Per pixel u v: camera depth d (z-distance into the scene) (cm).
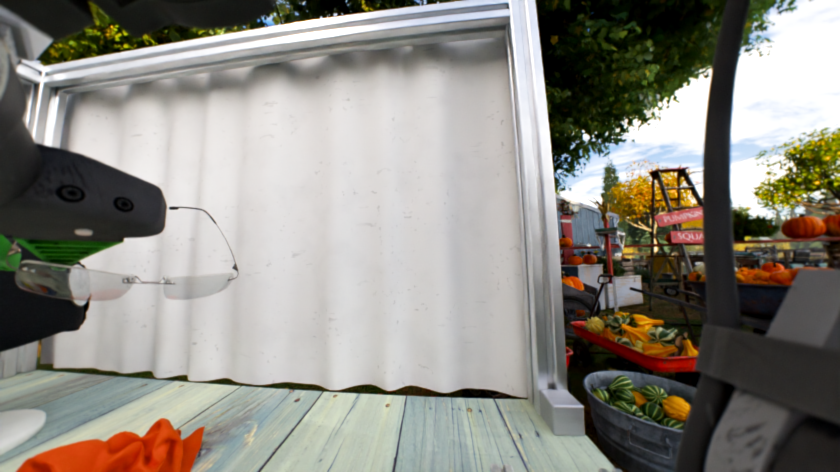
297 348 43.9
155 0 6.4
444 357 39.9
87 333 49.3
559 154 594.9
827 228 286.4
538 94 36.6
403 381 41.7
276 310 44.2
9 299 25.4
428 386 40.7
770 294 186.0
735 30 9.2
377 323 42.4
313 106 48.0
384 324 41.5
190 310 47.1
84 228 11.4
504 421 31.7
